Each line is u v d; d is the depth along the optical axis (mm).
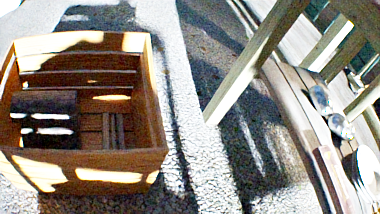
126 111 722
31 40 367
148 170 440
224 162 787
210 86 998
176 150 733
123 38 535
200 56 1103
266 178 821
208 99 943
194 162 735
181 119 820
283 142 987
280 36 553
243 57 639
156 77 890
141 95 563
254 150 882
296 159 958
